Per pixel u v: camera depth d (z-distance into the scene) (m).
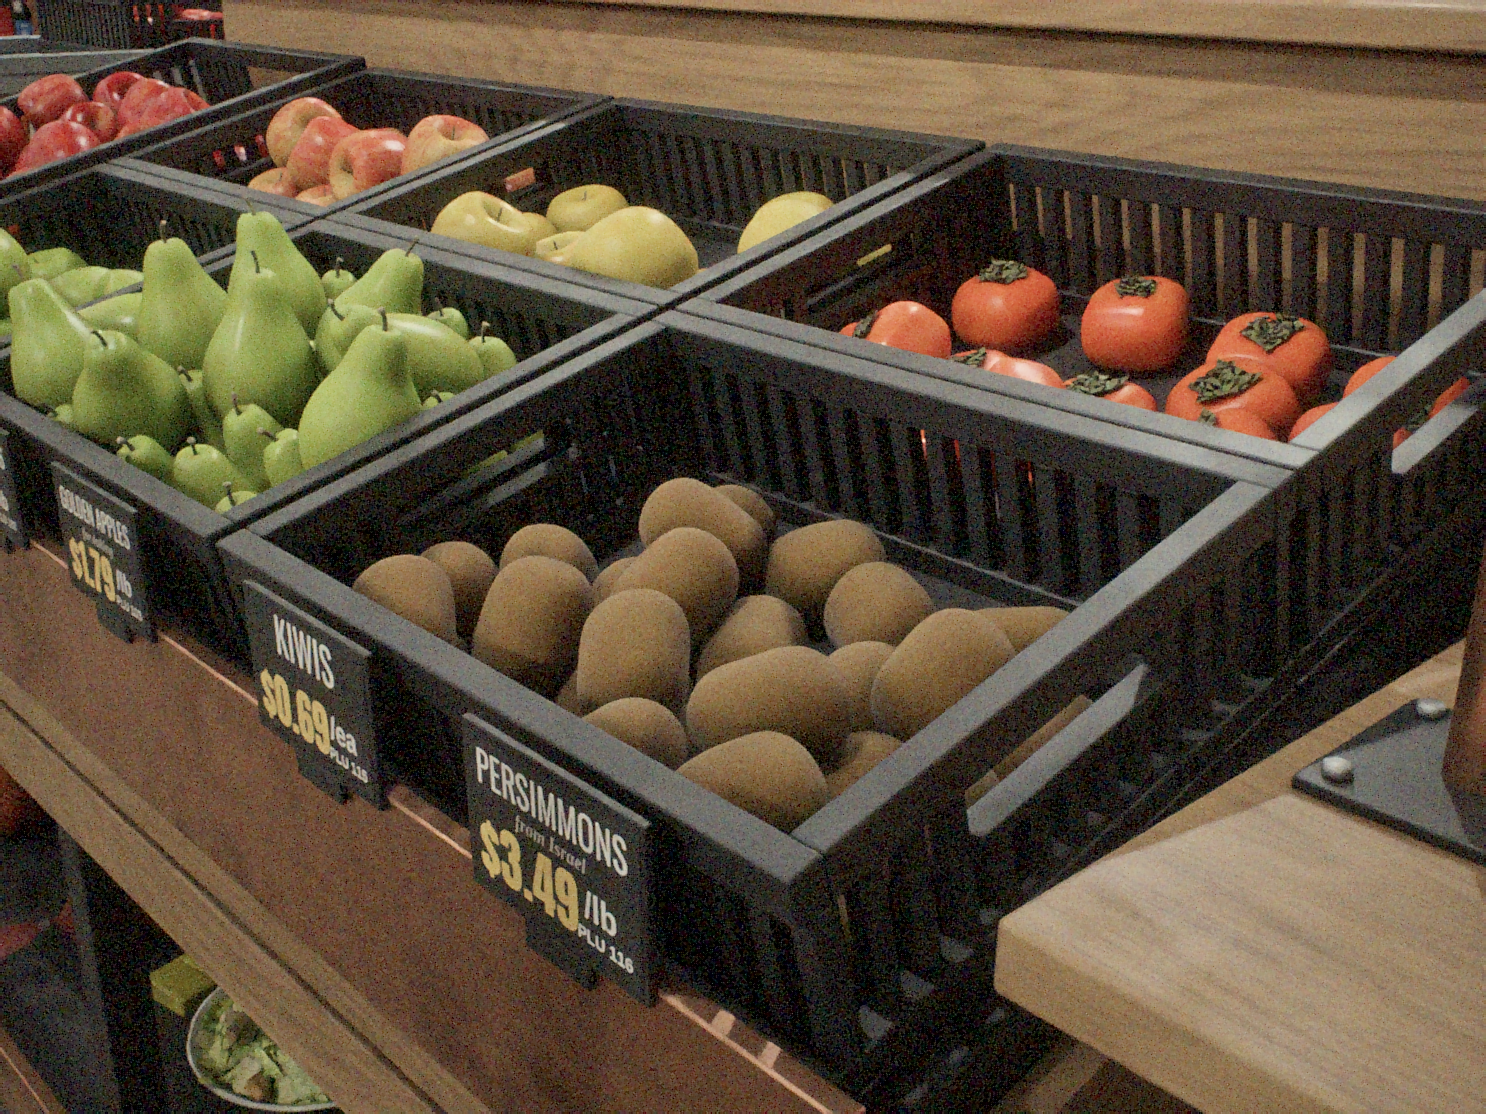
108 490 0.873
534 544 0.817
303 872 0.771
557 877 0.582
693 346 0.904
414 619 0.745
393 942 0.714
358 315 0.889
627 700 0.644
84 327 1.015
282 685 0.725
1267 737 0.703
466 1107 0.760
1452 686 0.687
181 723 0.847
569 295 0.981
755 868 0.513
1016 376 0.842
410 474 0.822
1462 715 0.586
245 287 0.955
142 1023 1.285
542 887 0.593
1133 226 1.021
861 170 1.187
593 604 0.756
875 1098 0.571
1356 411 0.692
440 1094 0.779
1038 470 0.748
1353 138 0.950
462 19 1.590
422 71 1.665
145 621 0.838
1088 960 0.502
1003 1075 0.599
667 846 0.555
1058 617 0.713
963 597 0.821
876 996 0.567
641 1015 0.571
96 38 2.766
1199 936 0.515
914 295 1.058
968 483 0.788
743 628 0.747
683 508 0.793
